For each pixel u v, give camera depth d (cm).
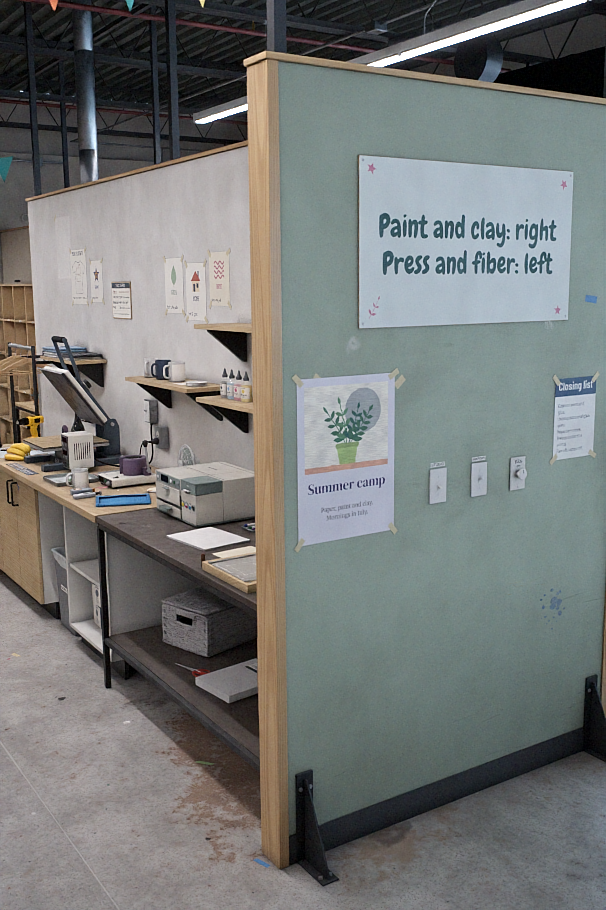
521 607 342.4
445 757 332.3
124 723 399.6
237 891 288.3
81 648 482.8
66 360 579.1
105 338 580.9
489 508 326.6
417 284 295.2
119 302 554.8
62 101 865.1
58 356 546.9
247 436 443.5
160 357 516.1
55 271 645.2
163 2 565.2
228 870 298.7
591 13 787.4
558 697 360.5
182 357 493.1
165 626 421.9
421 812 329.2
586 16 787.3
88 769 362.0
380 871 297.4
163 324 508.5
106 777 355.9
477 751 340.6
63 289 635.5
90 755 372.7
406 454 303.3
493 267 311.2
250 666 389.0
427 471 309.1
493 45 578.0
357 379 288.6
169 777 355.5
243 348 434.2
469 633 330.0
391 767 319.1
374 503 298.9
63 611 510.9
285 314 271.8
